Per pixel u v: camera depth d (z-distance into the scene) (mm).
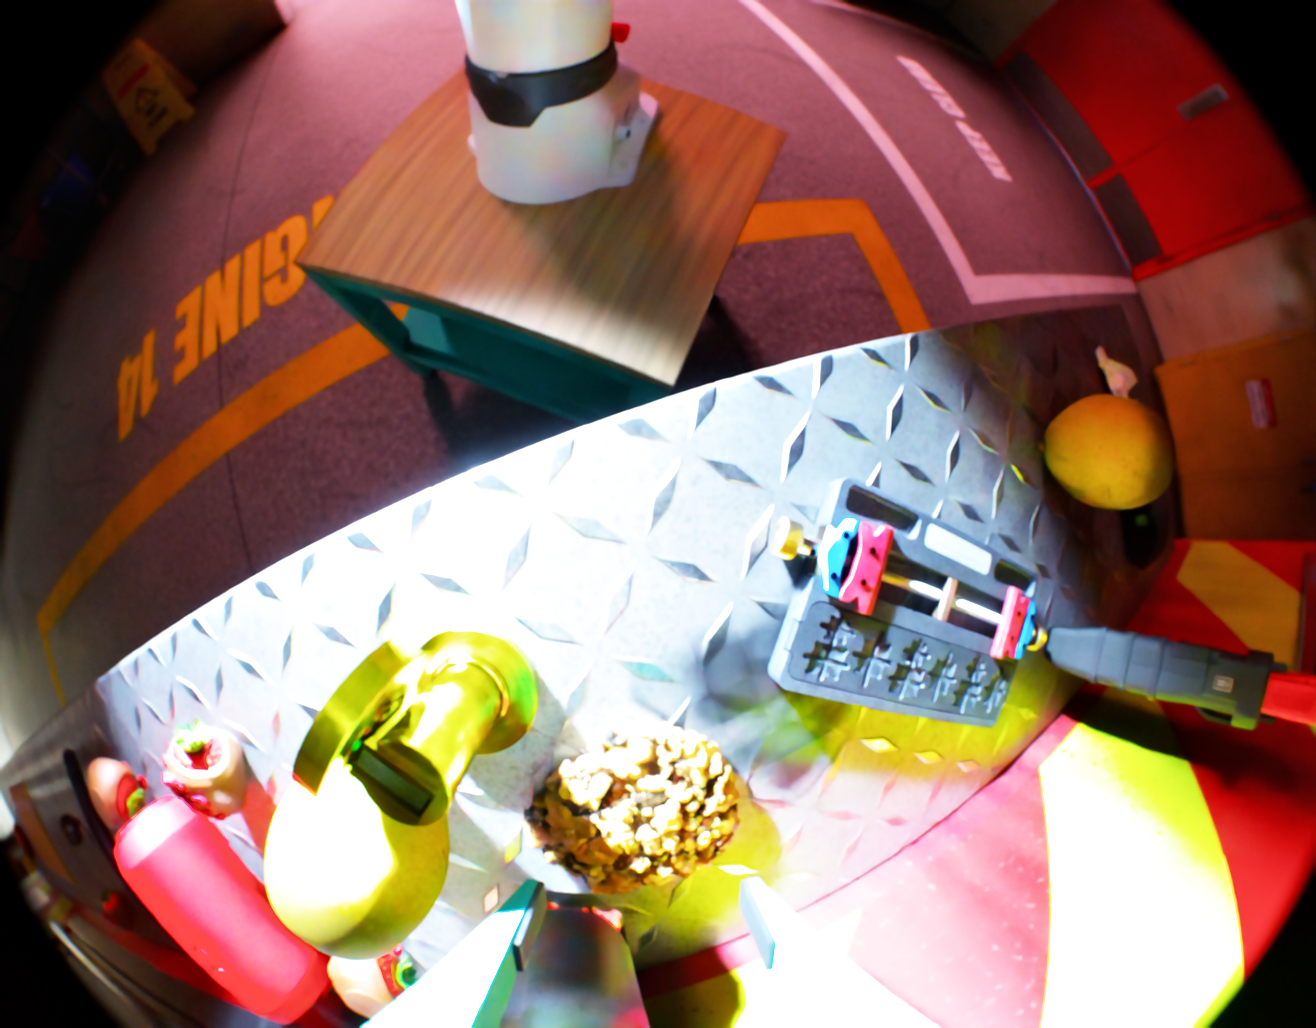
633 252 331
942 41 946
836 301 783
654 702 164
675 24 729
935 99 882
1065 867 109
